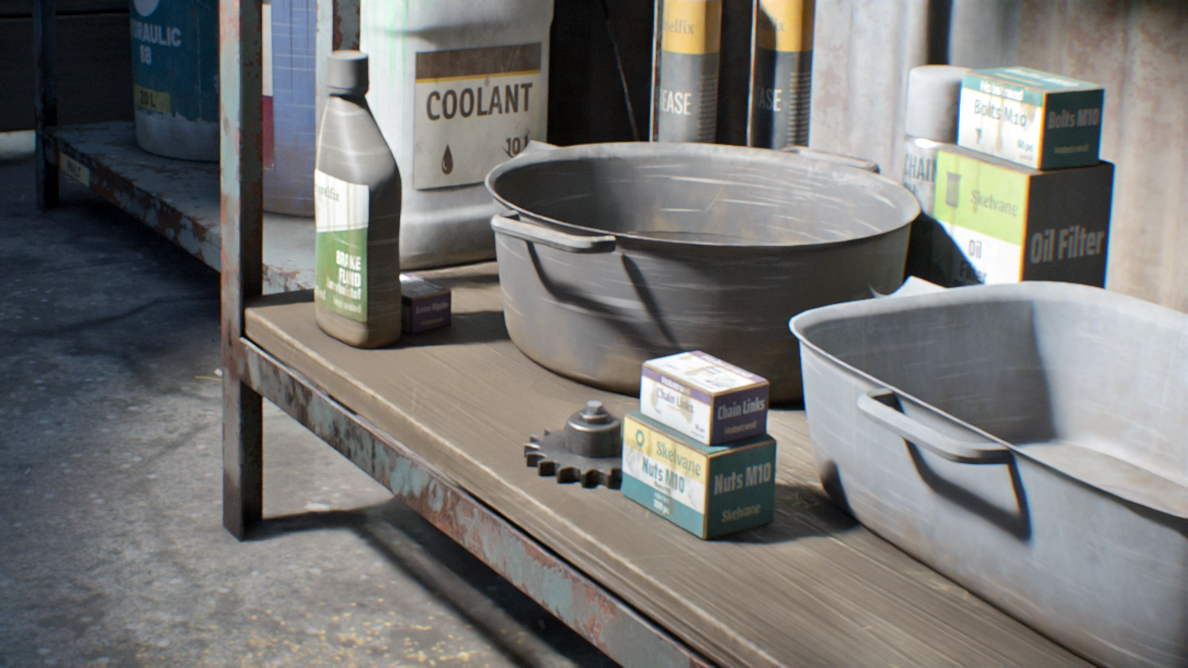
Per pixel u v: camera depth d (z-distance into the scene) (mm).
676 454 1182
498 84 2082
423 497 1346
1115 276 1800
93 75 3112
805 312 1265
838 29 2132
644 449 1210
